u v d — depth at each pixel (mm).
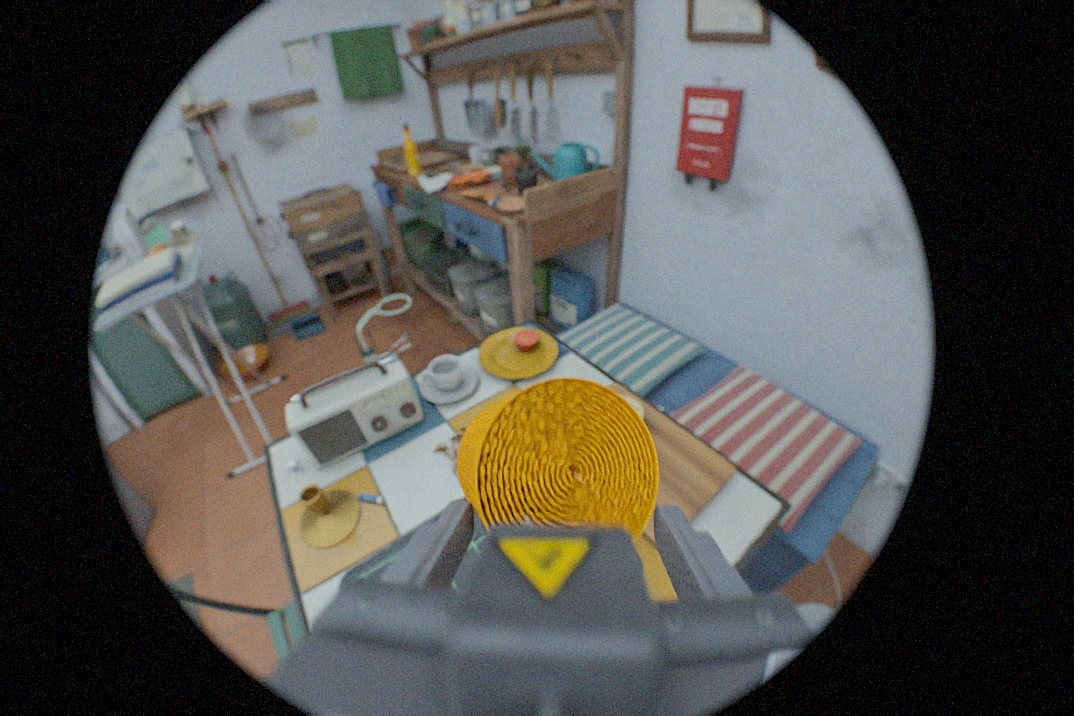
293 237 1978
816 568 984
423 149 2178
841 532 1052
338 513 546
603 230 1300
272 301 2392
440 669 61
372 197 2457
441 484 589
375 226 2566
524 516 146
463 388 753
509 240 1128
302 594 463
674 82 963
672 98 992
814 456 765
